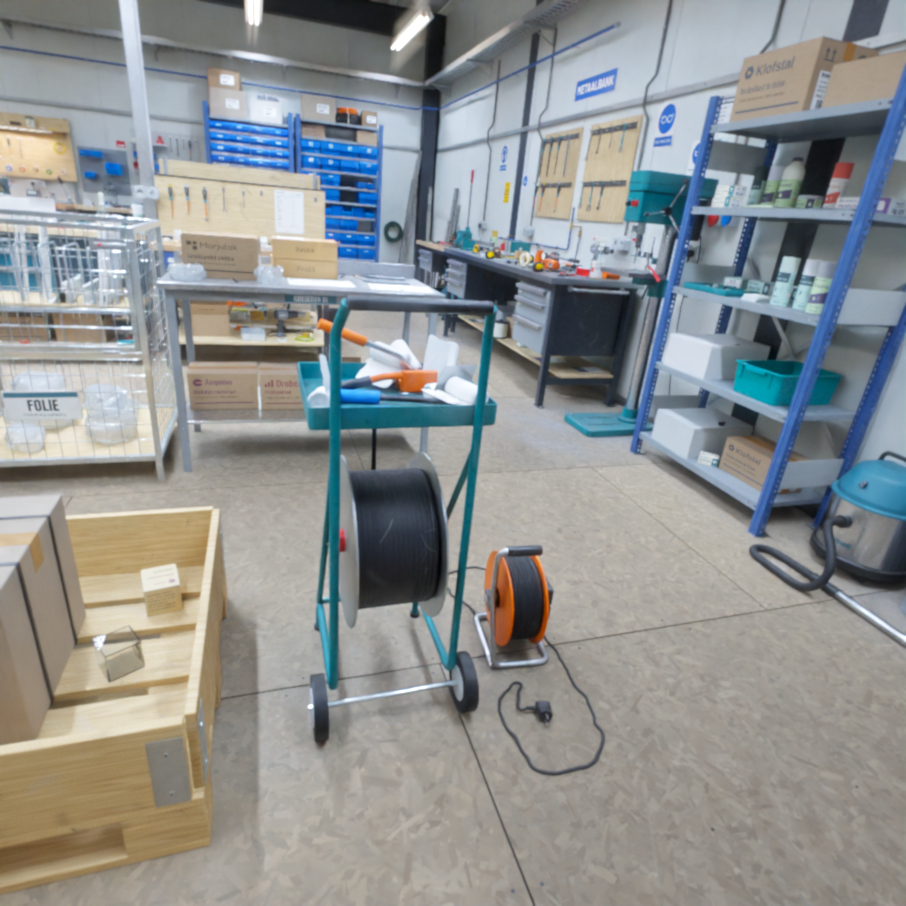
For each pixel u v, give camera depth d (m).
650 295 3.394
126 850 1.068
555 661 1.685
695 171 2.746
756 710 1.576
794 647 1.836
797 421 2.293
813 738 1.503
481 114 6.521
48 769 0.945
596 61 4.309
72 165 7.056
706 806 1.297
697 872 1.161
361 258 8.157
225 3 6.821
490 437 3.353
